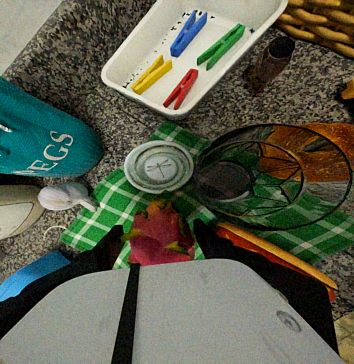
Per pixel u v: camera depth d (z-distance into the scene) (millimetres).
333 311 143
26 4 115
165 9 152
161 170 168
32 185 206
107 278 54
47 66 145
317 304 50
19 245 218
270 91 156
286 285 61
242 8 145
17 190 177
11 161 105
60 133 122
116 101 191
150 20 150
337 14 122
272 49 115
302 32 144
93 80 186
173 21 167
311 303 50
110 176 189
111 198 189
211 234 95
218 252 76
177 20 168
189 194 170
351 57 143
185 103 169
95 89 197
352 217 140
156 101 176
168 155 166
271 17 125
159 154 168
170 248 100
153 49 174
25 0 114
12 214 166
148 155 170
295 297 53
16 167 111
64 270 71
